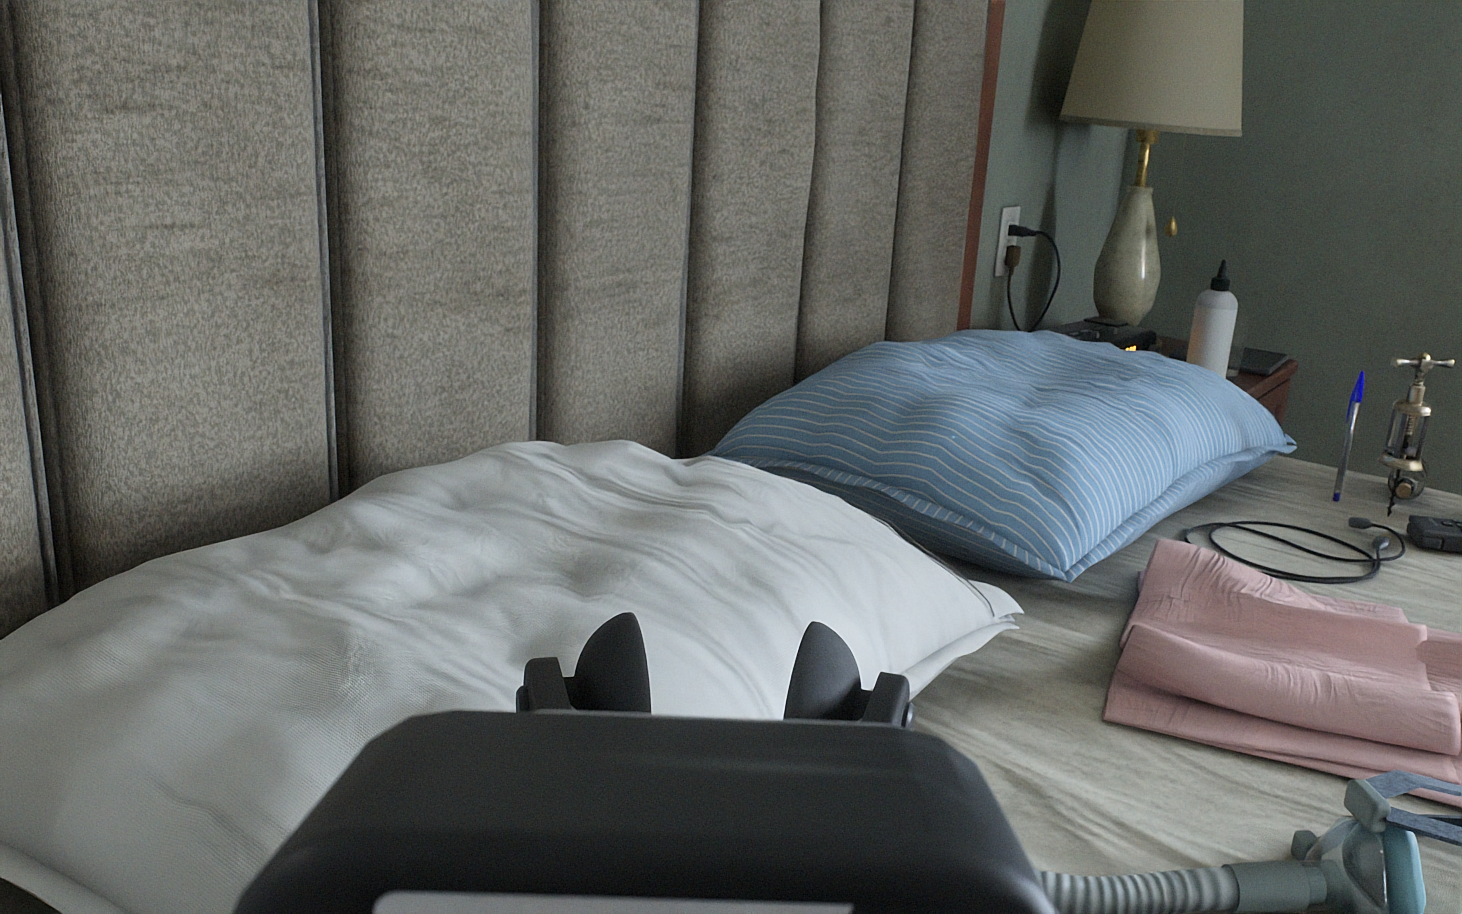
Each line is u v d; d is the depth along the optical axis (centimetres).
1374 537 129.7
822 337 147.5
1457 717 85.4
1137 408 121.1
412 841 7.4
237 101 80.2
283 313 86.4
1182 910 65.7
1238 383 197.5
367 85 88.4
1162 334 254.8
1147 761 82.4
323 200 88.4
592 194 108.4
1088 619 103.9
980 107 173.5
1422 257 225.8
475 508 78.5
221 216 81.3
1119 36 196.3
